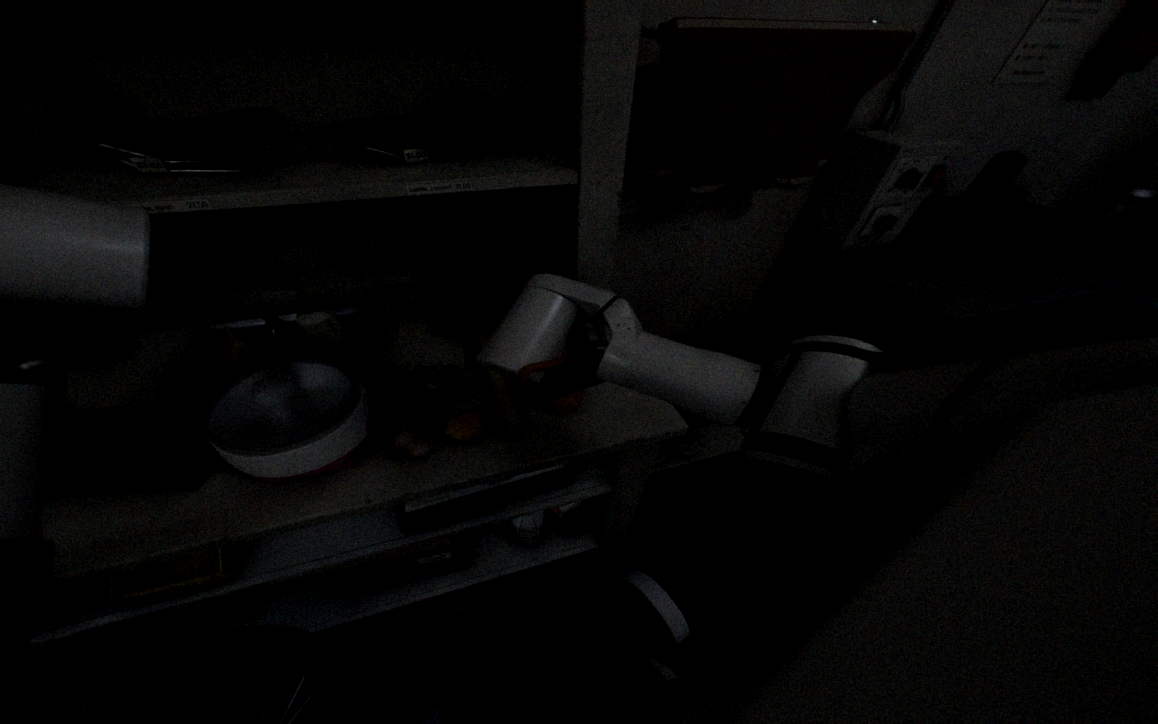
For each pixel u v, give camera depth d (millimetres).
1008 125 1173
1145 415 80
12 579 168
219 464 613
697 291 1308
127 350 796
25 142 608
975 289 991
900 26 761
